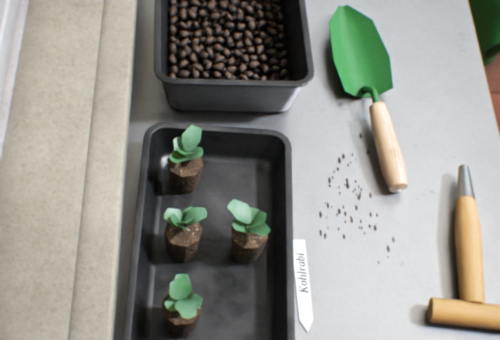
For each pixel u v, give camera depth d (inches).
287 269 37.86
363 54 47.58
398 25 49.75
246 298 38.65
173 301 35.51
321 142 44.32
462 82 47.68
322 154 43.88
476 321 38.33
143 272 38.08
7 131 38.41
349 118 45.41
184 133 39.77
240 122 44.55
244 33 46.93
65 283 34.44
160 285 38.60
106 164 38.25
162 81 41.66
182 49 45.84
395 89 46.90
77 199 36.74
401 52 48.54
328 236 41.12
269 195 41.87
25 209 36.21
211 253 39.79
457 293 40.02
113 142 38.97
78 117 39.24
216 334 37.51
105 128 39.38
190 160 40.44
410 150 44.58
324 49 48.09
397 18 50.07
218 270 39.32
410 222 42.03
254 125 44.53
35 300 33.90
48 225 35.88
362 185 43.02
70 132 38.72
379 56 47.12
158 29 43.43
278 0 49.18
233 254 39.48
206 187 41.85
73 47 41.62
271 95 43.34
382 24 49.67
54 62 40.97
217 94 43.04
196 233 38.25
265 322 38.07
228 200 41.55
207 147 42.53
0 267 34.57
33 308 33.70
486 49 93.10
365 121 45.40
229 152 42.75
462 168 43.01
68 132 38.70
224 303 38.40
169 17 47.38
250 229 37.70
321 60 47.59
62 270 34.76
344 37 48.05
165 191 41.49
